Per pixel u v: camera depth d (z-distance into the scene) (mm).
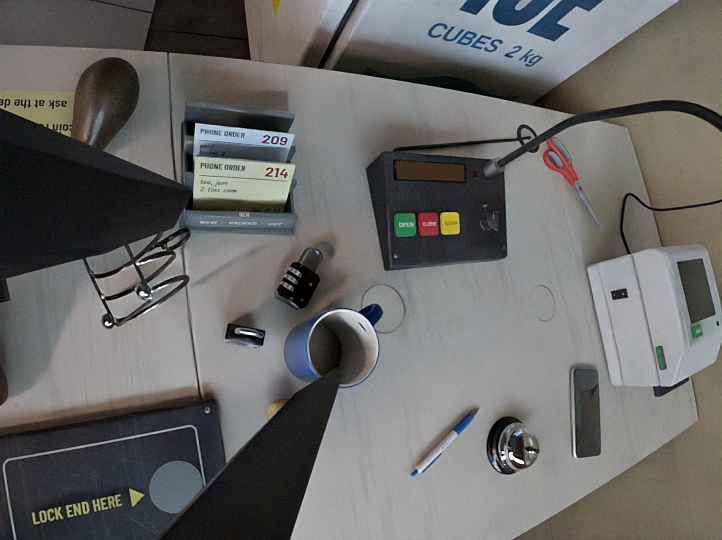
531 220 687
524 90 1057
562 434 628
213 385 422
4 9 1157
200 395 418
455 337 569
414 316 546
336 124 551
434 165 541
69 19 1250
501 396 586
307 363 376
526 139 725
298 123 525
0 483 312
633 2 743
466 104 673
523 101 1117
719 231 781
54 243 63
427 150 613
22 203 54
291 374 461
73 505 334
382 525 472
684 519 878
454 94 665
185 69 471
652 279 611
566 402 644
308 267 494
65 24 1242
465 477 534
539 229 691
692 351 596
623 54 912
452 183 558
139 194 68
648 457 962
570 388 652
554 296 676
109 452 357
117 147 422
